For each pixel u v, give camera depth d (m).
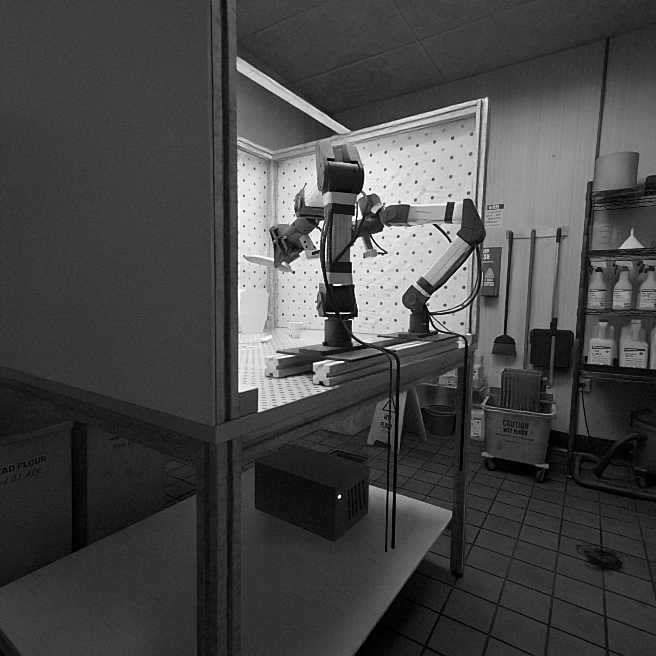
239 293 1.859
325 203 0.897
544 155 2.903
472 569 1.654
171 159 0.530
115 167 0.604
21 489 1.339
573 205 2.830
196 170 0.504
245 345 1.347
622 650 1.302
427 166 1.620
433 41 2.716
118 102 0.588
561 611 1.450
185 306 0.534
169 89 0.522
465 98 3.159
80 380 0.709
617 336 2.747
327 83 3.259
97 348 0.669
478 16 2.478
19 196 0.798
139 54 0.552
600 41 2.700
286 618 1.089
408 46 2.763
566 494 2.311
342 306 0.909
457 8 2.412
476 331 1.523
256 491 1.623
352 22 2.541
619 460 2.775
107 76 0.599
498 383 3.165
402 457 2.781
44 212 0.743
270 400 0.652
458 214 1.205
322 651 0.992
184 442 0.582
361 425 3.302
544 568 1.675
